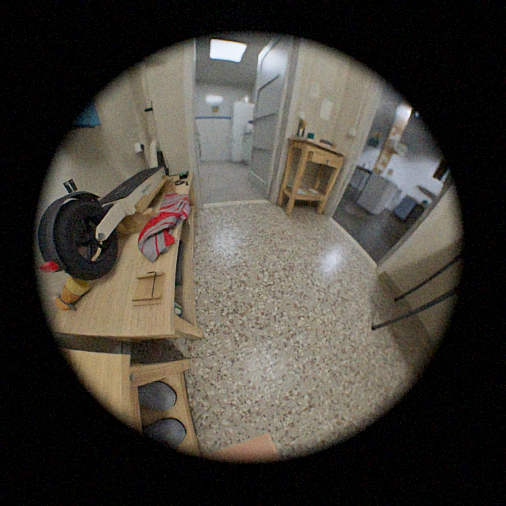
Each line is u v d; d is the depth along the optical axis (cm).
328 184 120.9
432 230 39.3
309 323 59.0
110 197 27.1
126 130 45.0
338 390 32.5
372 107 48.7
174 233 39.7
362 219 164.3
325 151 88.3
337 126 88.7
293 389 35.8
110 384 7.8
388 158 147.2
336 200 126.5
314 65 44.2
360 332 52.6
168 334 19.7
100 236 19.2
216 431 21.6
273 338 53.6
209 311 60.7
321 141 88.6
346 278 81.4
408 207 191.9
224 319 58.7
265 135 122.7
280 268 84.6
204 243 94.9
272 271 82.4
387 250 113.7
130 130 48.8
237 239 101.0
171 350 43.6
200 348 47.0
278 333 55.3
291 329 56.8
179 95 51.0
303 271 84.1
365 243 117.0
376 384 29.5
